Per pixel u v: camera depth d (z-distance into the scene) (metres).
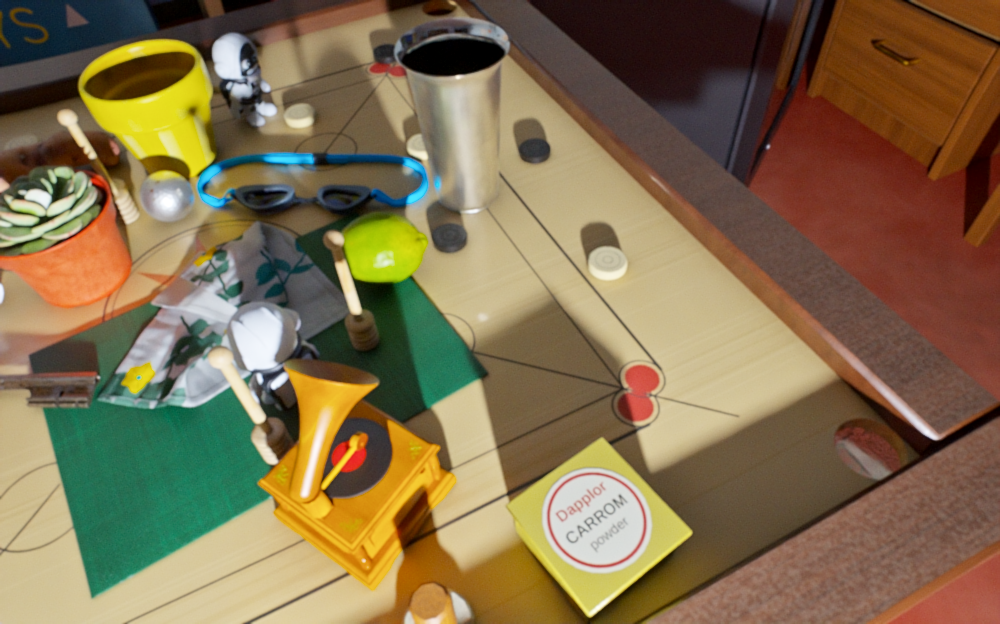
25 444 0.464
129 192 0.636
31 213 0.499
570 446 0.446
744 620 0.353
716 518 0.411
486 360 0.494
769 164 1.662
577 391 0.473
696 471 0.431
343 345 0.506
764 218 0.547
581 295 0.531
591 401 0.467
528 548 0.403
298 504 0.373
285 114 0.695
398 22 0.828
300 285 0.546
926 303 1.361
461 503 0.423
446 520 0.416
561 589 0.385
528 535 0.375
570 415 0.461
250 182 0.639
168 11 2.244
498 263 0.558
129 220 0.606
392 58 0.764
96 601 0.393
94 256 0.522
